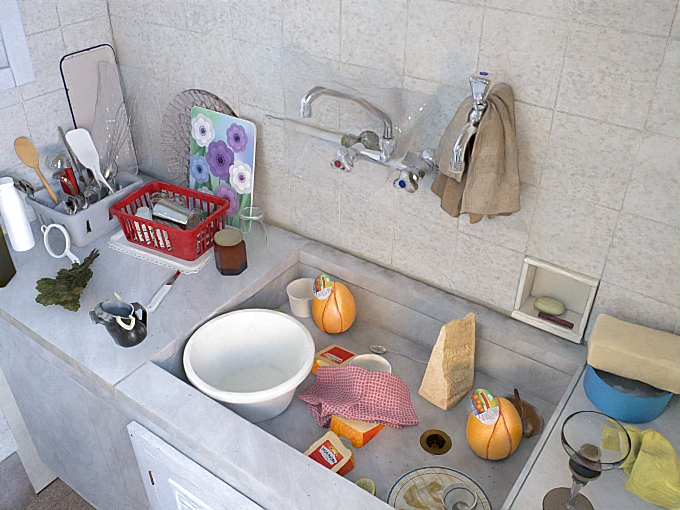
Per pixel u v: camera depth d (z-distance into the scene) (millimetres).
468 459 1193
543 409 1297
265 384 1350
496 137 1058
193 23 1487
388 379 1286
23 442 1899
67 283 1379
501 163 1094
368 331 1501
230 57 1469
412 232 1395
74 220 1501
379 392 1274
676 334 1135
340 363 1361
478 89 1018
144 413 1142
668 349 1065
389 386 1285
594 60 1000
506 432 1126
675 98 954
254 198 1655
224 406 1224
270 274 1491
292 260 1551
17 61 1478
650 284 1122
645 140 1011
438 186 1210
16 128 1546
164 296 1391
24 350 1535
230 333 1359
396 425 1249
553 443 1063
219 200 1558
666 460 982
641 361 1059
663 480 972
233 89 1513
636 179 1049
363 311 1521
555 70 1045
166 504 1374
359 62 1267
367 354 1346
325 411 1227
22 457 1914
